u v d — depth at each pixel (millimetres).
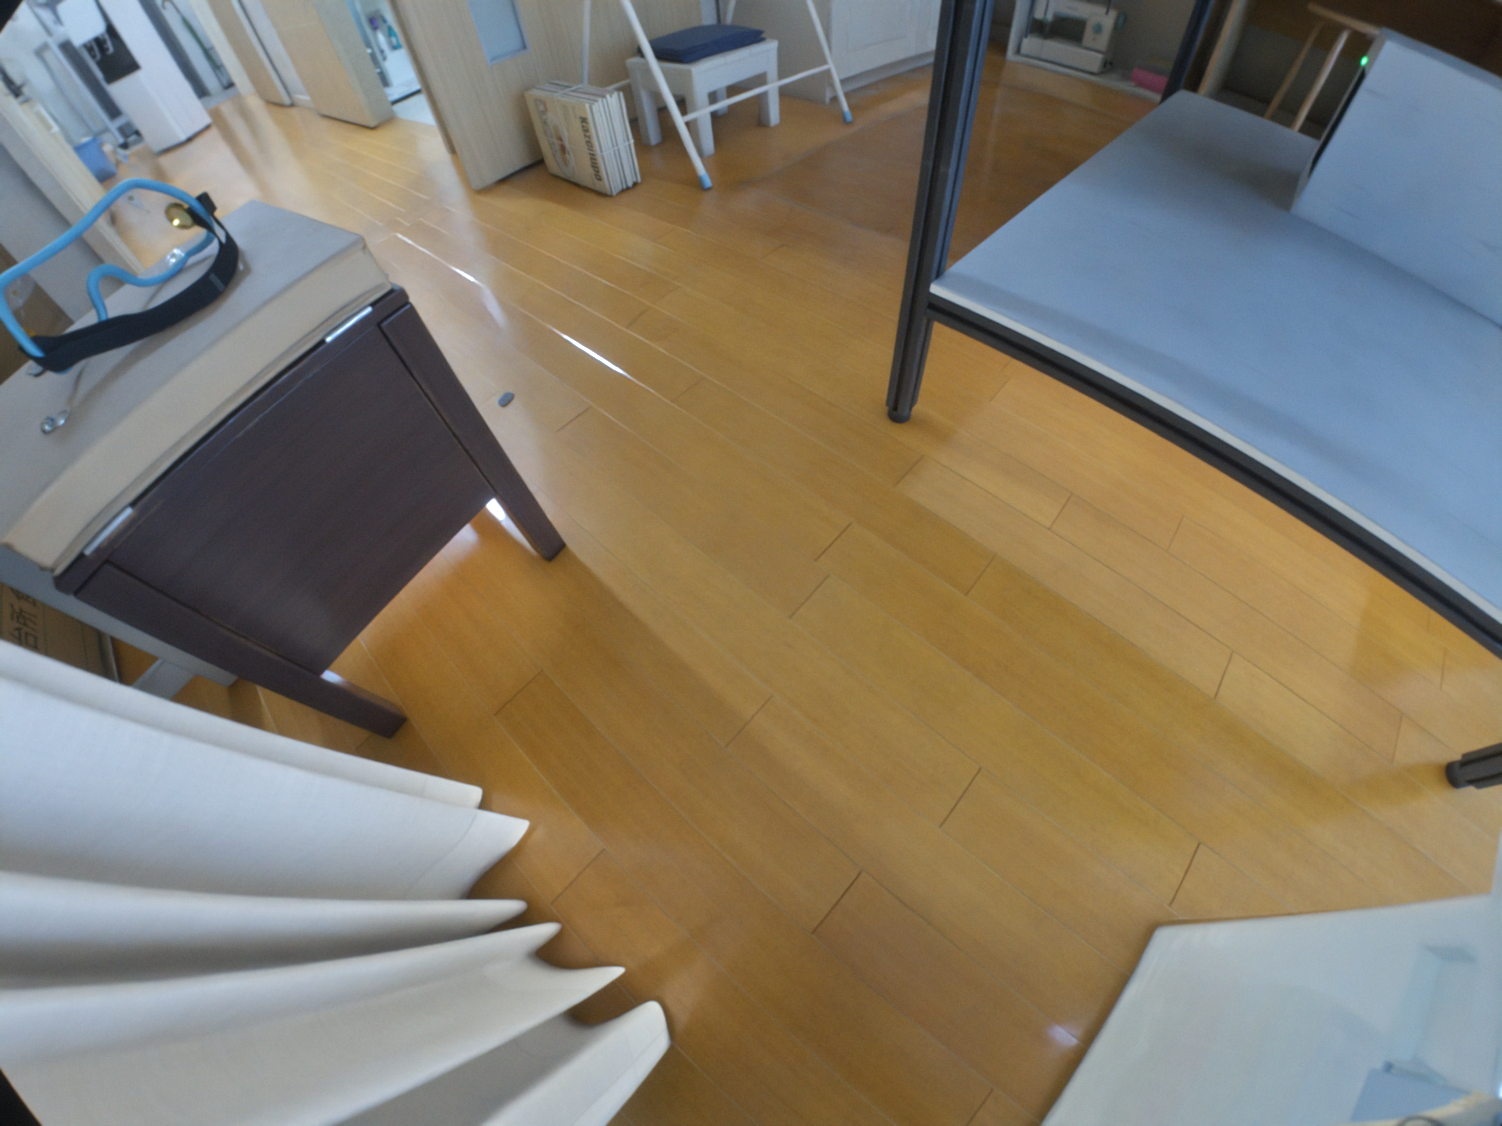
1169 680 552
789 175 1201
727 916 464
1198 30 885
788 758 537
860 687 572
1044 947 432
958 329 581
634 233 1085
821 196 1134
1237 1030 259
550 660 602
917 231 528
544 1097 220
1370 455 422
